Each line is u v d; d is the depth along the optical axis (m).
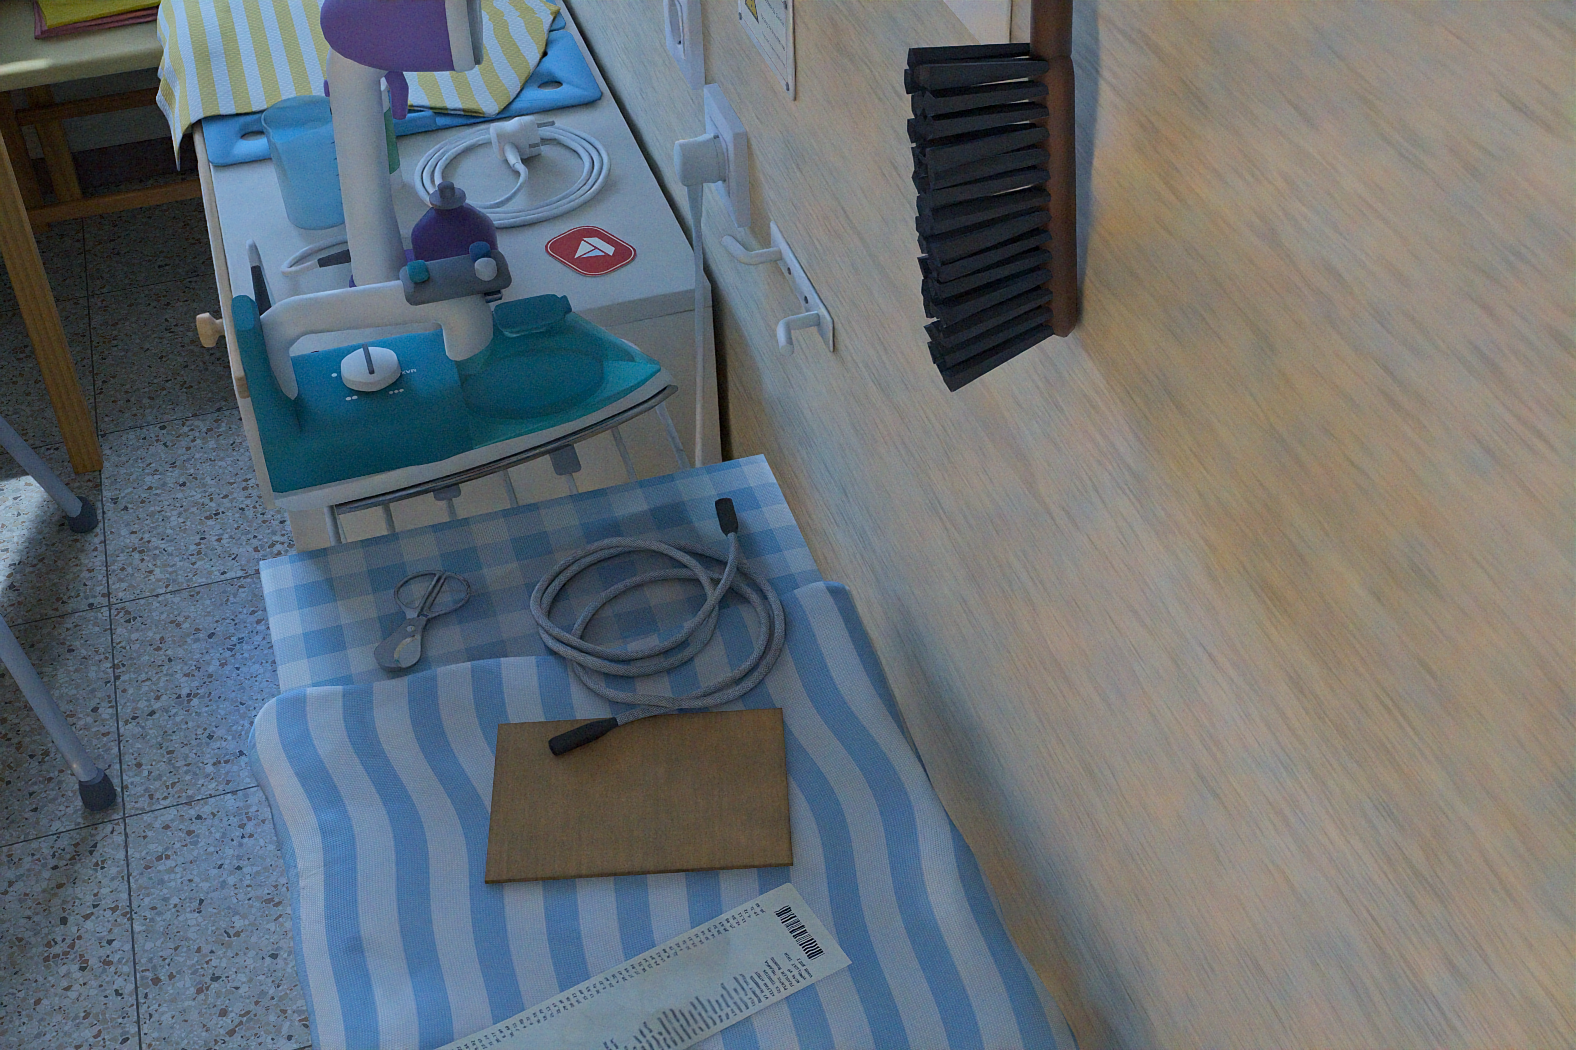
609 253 1.719
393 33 1.507
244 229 1.770
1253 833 0.863
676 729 1.230
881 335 1.257
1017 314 0.911
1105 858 1.058
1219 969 0.935
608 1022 1.067
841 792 1.190
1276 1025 0.884
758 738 1.222
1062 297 0.911
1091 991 1.130
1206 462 0.828
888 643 1.407
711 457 1.795
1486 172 0.594
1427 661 0.688
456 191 1.655
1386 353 0.671
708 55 1.558
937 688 1.308
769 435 1.641
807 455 1.524
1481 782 0.671
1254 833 0.862
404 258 1.680
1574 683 0.606
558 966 1.097
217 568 2.719
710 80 1.570
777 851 1.152
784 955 1.098
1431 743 0.698
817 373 1.439
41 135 3.379
